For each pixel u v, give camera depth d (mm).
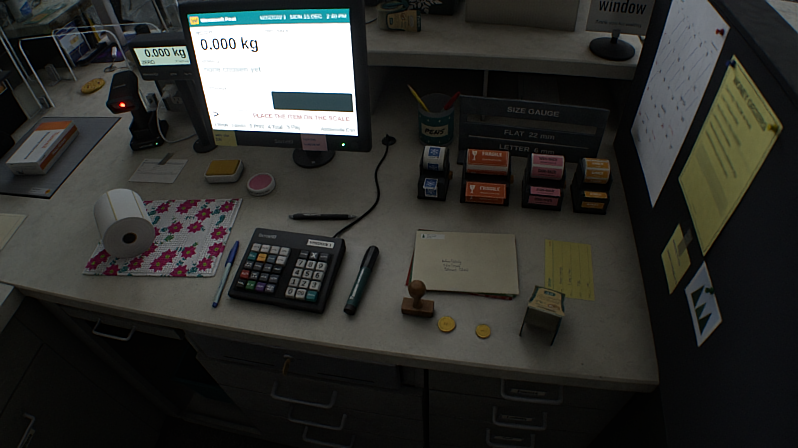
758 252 439
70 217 995
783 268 393
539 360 698
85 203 1024
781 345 381
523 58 969
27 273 887
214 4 765
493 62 990
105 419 1178
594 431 886
